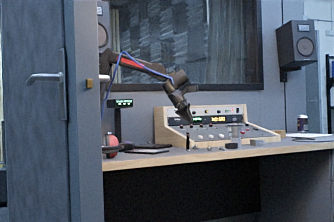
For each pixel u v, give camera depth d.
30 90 1.445
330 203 2.030
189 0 3.800
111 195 2.072
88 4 1.115
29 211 1.508
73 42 1.098
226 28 2.671
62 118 1.147
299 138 2.213
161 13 4.325
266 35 2.618
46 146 1.302
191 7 3.792
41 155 1.353
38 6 1.330
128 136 2.184
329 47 7.384
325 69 7.333
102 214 1.129
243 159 2.449
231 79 2.691
